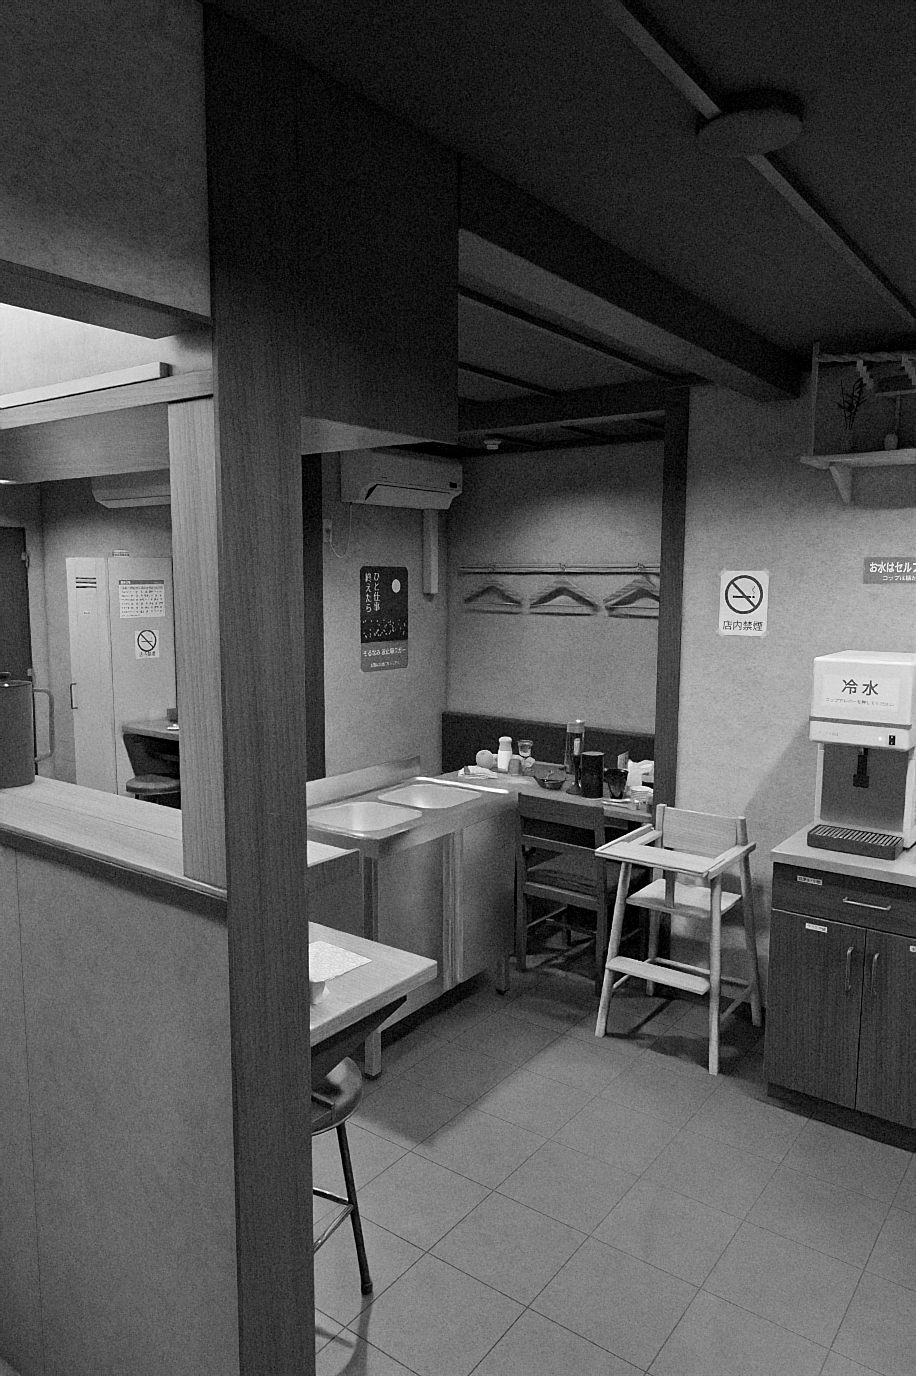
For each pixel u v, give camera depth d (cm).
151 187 120.9
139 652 534.0
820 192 185.2
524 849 398.5
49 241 110.7
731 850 338.6
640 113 153.8
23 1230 193.4
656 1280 228.2
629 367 341.2
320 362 145.5
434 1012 367.7
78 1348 184.5
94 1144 173.3
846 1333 212.5
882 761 294.0
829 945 286.3
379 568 533.3
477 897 355.8
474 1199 257.6
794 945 292.8
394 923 315.5
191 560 139.5
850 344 306.1
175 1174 158.6
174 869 151.7
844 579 327.4
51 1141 182.8
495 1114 298.2
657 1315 217.4
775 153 168.2
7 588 611.1
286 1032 151.0
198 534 137.9
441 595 581.9
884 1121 287.5
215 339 129.7
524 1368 202.7
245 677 138.4
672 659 367.2
